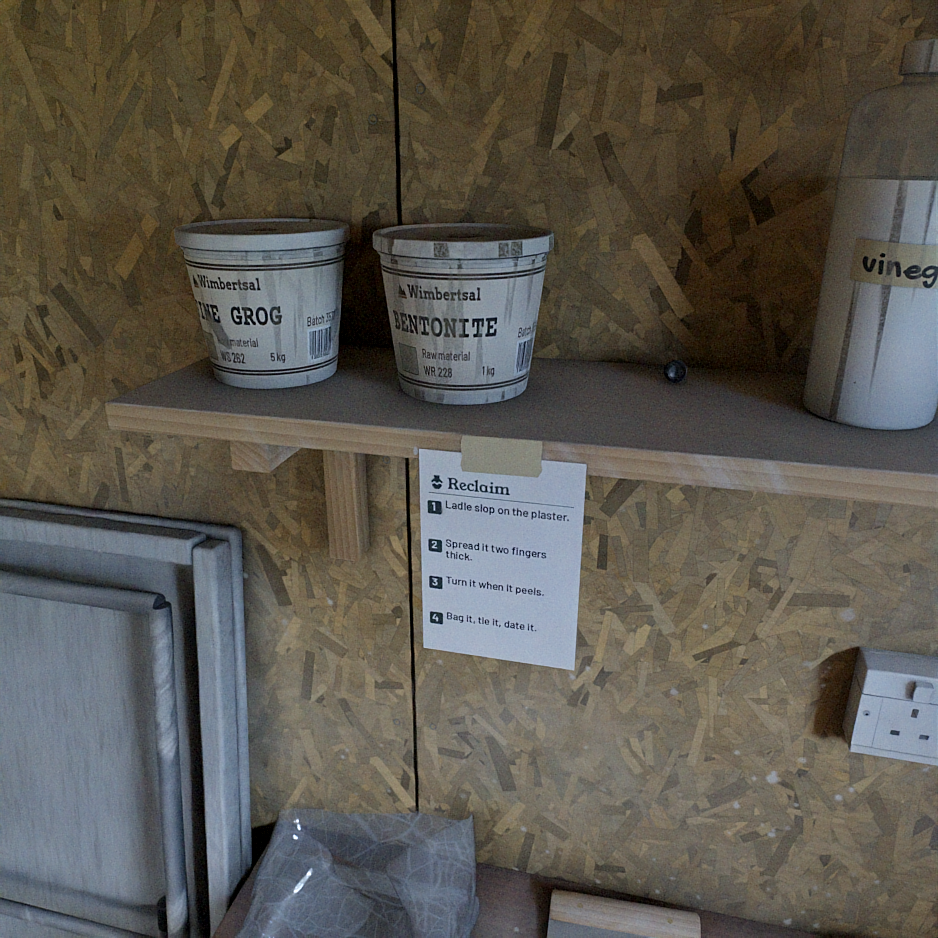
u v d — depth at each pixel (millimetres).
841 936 812
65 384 802
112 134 694
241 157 673
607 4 567
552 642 532
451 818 886
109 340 770
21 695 911
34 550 860
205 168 684
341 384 595
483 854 893
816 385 523
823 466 448
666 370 596
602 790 820
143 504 833
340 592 811
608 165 605
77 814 931
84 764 911
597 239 626
